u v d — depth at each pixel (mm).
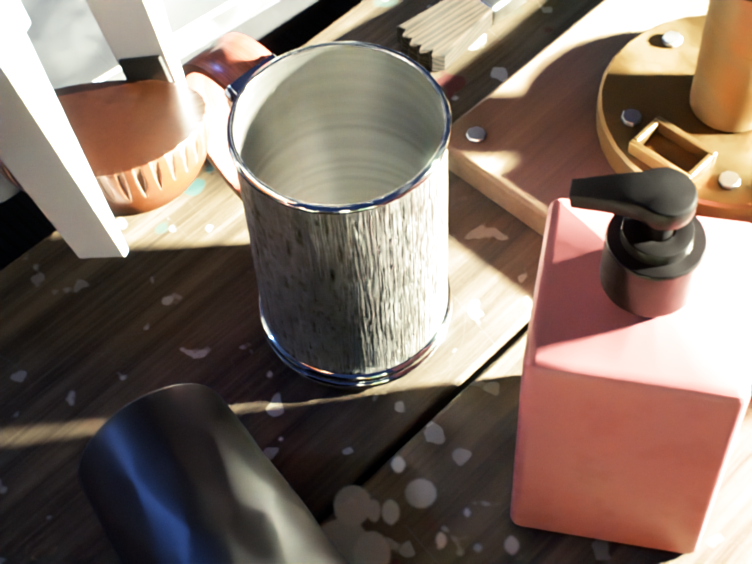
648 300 475
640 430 501
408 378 630
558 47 718
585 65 710
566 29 750
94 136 482
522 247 669
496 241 672
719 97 643
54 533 593
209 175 703
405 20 759
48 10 746
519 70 711
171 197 479
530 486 553
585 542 581
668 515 549
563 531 579
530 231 674
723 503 589
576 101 697
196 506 518
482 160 677
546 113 693
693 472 518
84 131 486
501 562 578
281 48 1867
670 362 480
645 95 676
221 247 677
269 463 550
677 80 680
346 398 625
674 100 673
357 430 616
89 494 555
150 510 524
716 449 501
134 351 644
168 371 637
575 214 518
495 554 580
